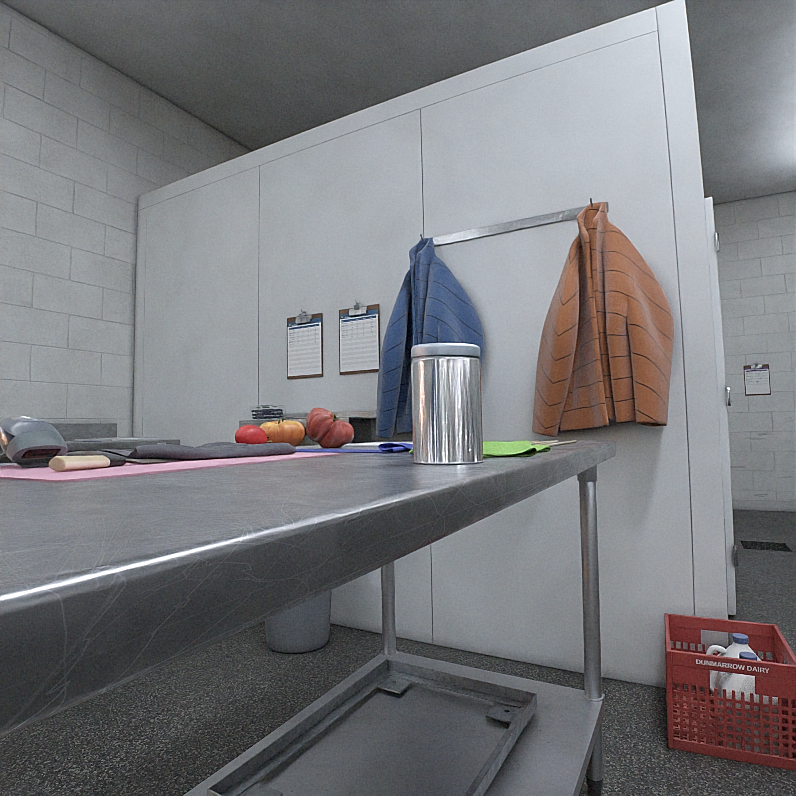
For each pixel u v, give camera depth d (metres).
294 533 0.242
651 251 1.861
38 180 2.849
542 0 2.815
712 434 1.740
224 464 0.632
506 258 2.131
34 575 0.154
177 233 3.174
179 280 3.140
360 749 1.080
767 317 5.275
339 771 1.008
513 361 2.096
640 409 1.684
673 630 1.720
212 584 0.199
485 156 2.197
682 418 1.788
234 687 1.851
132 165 3.374
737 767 1.327
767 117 3.914
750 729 1.352
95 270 3.130
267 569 0.225
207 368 2.977
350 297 2.506
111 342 3.203
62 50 2.979
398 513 0.328
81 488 0.399
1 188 2.681
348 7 2.851
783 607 2.485
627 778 1.311
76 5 2.746
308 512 0.271
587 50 2.004
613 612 1.864
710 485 1.735
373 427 2.402
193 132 3.826
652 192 1.867
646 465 1.837
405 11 2.889
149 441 2.701
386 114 2.457
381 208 2.444
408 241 2.363
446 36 3.090
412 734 1.132
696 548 1.745
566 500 1.968
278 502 0.310
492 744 1.088
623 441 1.879
